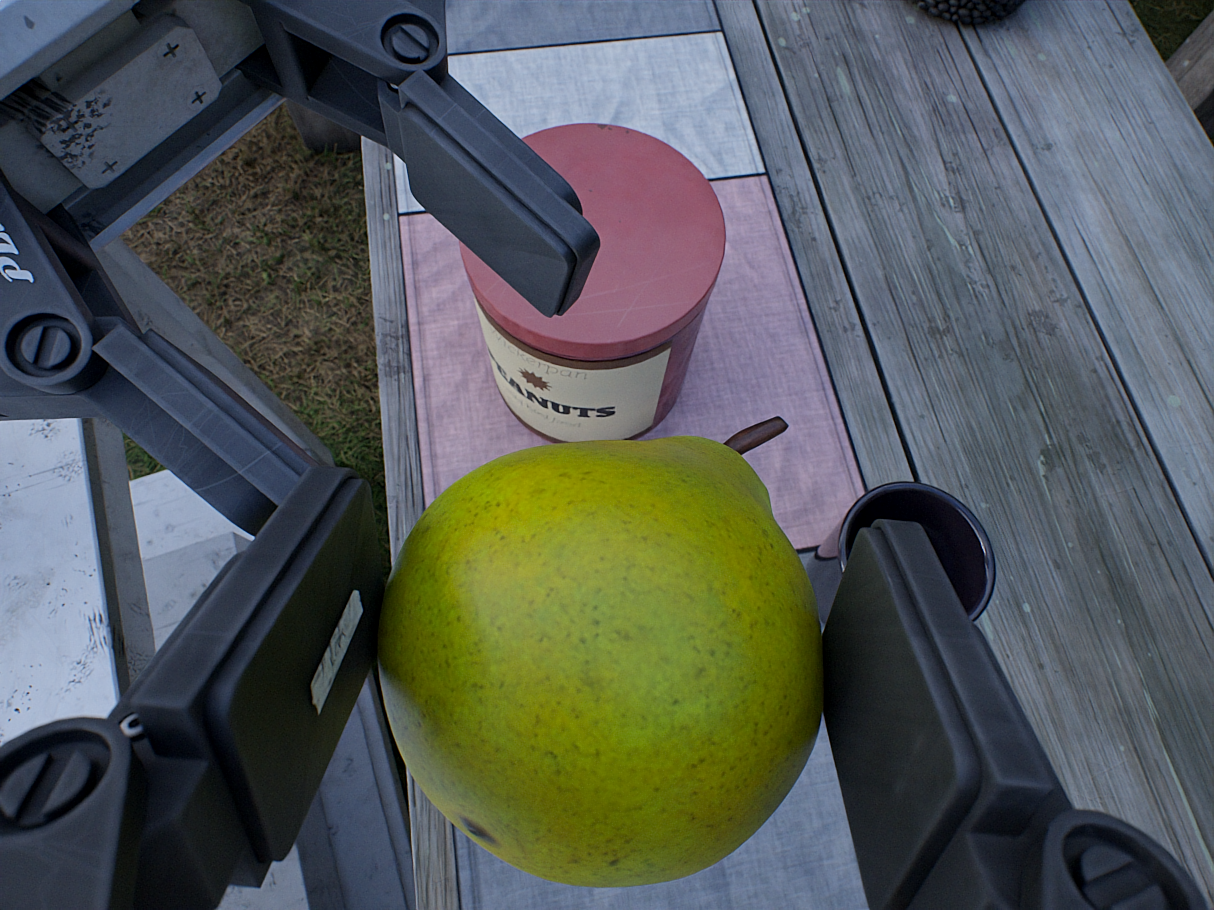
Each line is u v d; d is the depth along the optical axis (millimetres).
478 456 403
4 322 97
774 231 468
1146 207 492
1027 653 381
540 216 113
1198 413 437
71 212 125
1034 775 62
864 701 87
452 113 112
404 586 93
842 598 99
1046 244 477
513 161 113
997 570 396
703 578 84
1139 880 59
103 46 108
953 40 540
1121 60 541
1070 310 459
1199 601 396
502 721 81
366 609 98
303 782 82
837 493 406
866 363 438
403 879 848
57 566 433
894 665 79
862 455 416
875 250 468
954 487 412
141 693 61
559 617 80
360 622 96
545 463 96
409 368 421
